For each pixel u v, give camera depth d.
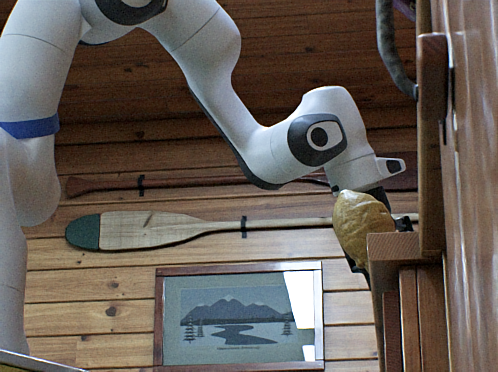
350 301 4.949
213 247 5.100
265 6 4.578
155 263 5.102
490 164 0.421
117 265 5.117
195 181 5.183
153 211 5.159
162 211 5.185
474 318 0.557
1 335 1.846
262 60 4.908
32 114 2.004
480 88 0.450
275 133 2.236
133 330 5.002
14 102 1.994
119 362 4.958
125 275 5.096
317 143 2.207
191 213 5.168
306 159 2.204
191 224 5.115
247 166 2.296
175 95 5.158
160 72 4.989
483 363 0.509
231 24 2.172
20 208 1.998
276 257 5.054
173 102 5.201
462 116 0.572
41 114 2.004
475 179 0.505
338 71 4.981
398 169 2.311
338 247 5.041
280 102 5.200
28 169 1.977
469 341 0.627
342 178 2.266
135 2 2.030
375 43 4.799
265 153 2.252
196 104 5.215
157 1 2.059
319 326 4.901
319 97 2.265
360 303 4.941
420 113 0.662
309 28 4.707
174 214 5.143
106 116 5.308
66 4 2.039
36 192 2.001
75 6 2.054
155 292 5.030
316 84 5.071
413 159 5.119
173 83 5.065
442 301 1.581
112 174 5.276
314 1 4.550
